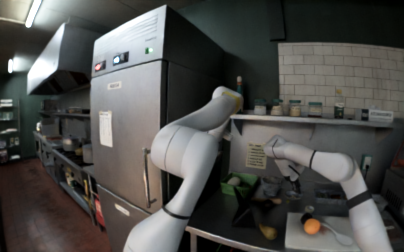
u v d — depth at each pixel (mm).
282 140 674
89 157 1755
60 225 1459
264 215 828
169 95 763
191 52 898
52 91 3319
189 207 251
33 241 1037
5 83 2677
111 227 1065
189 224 766
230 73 1321
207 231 713
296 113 941
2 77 2569
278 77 1145
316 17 947
